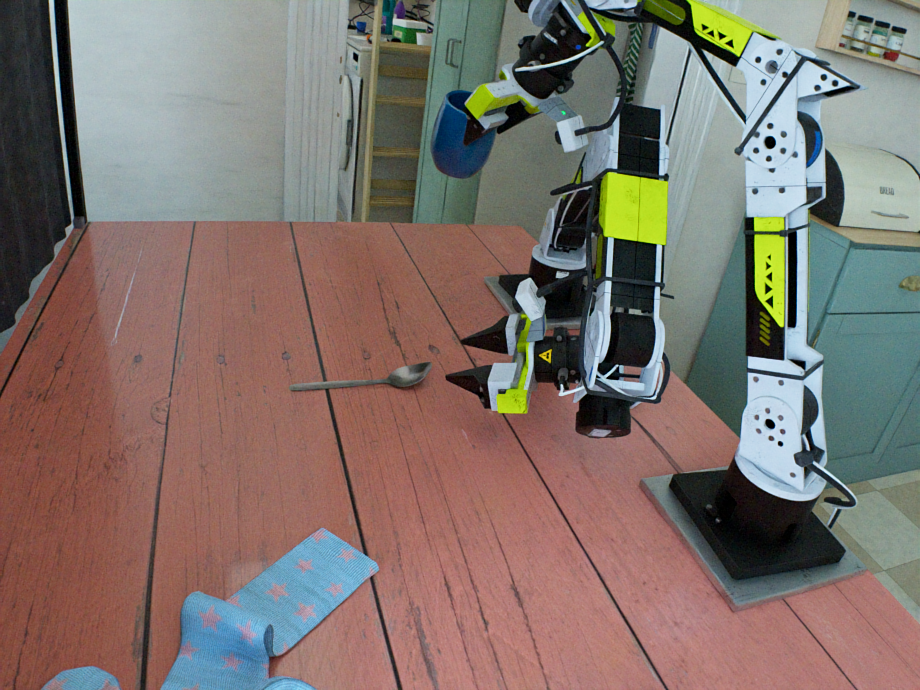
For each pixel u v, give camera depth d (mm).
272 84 1330
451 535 623
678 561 627
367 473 685
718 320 1976
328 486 659
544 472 725
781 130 524
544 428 799
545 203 2447
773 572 607
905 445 2066
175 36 1225
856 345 1694
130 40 1202
